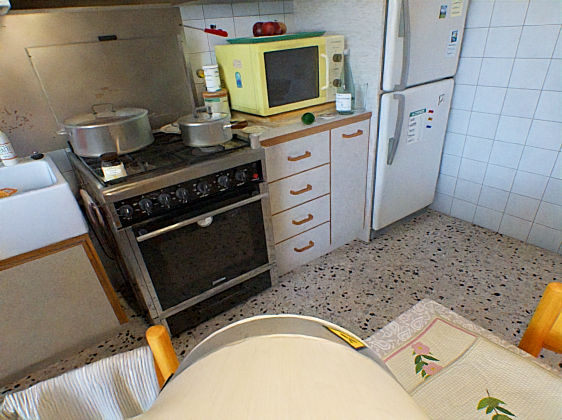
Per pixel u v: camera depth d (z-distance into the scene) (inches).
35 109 55.74
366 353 3.90
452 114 81.07
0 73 51.65
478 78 73.81
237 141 58.67
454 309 63.11
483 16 68.71
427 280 70.47
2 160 54.57
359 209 78.20
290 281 73.41
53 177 51.72
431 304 26.17
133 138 51.94
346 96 63.62
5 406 18.97
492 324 59.49
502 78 70.26
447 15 65.27
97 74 57.11
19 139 56.14
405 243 82.40
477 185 82.95
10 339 51.09
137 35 59.52
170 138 64.00
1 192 52.21
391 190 78.06
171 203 49.90
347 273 74.31
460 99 78.34
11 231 44.86
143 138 53.42
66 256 50.80
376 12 59.10
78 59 54.88
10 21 50.01
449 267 73.51
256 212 58.34
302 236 70.99
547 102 65.93
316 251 78.79
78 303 54.76
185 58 62.56
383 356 22.24
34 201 44.94
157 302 54.32
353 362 3.27
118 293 74.20
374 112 67.43
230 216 55.62
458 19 67.49
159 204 48.92
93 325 57.79
